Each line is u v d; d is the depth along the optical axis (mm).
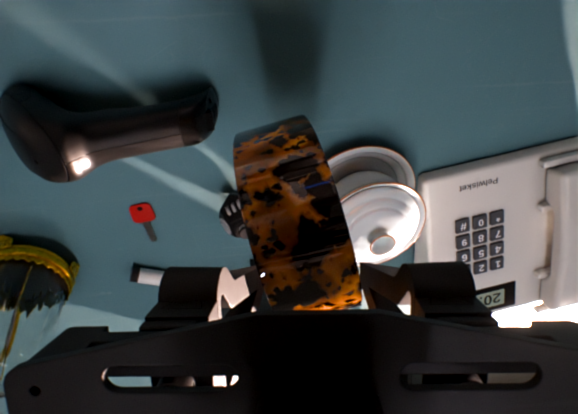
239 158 198
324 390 103
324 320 99
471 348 99
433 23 377
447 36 386
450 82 415
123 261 481
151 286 512
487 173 468
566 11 392
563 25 400
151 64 356
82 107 368
